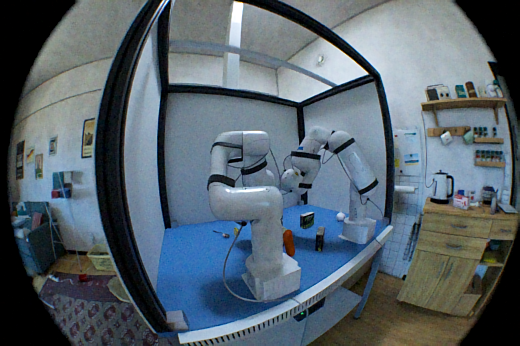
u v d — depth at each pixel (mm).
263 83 2509
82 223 1133
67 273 506
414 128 931
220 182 356
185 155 859
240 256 541
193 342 171
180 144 841
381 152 730
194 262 479
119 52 127
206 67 2001
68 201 996
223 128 969
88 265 918
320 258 492
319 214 997
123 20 640
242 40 1749
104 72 1146
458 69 343
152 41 291
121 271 148
